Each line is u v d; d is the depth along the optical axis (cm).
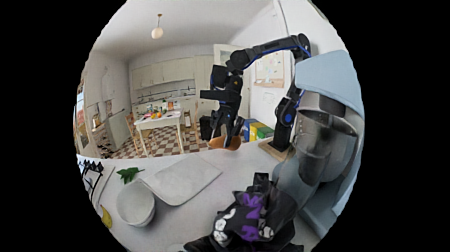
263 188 17.6
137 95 324.5
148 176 26.6
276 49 24.8
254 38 185.6
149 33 162.8
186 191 23.6
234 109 32.8
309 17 14.0
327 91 10.7
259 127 193.2
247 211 9.7
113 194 15.2
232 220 9.0
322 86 11.7
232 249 7.0
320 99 14.8
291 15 23.1
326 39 12.7
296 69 16.9
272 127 188.9
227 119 33.3
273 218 8.1
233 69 30.7
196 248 8.0
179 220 16.0
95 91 107.9
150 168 30.5
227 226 8.4
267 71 174.9
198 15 149.6
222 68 32.4
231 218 9.4
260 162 33.2
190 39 271.9
